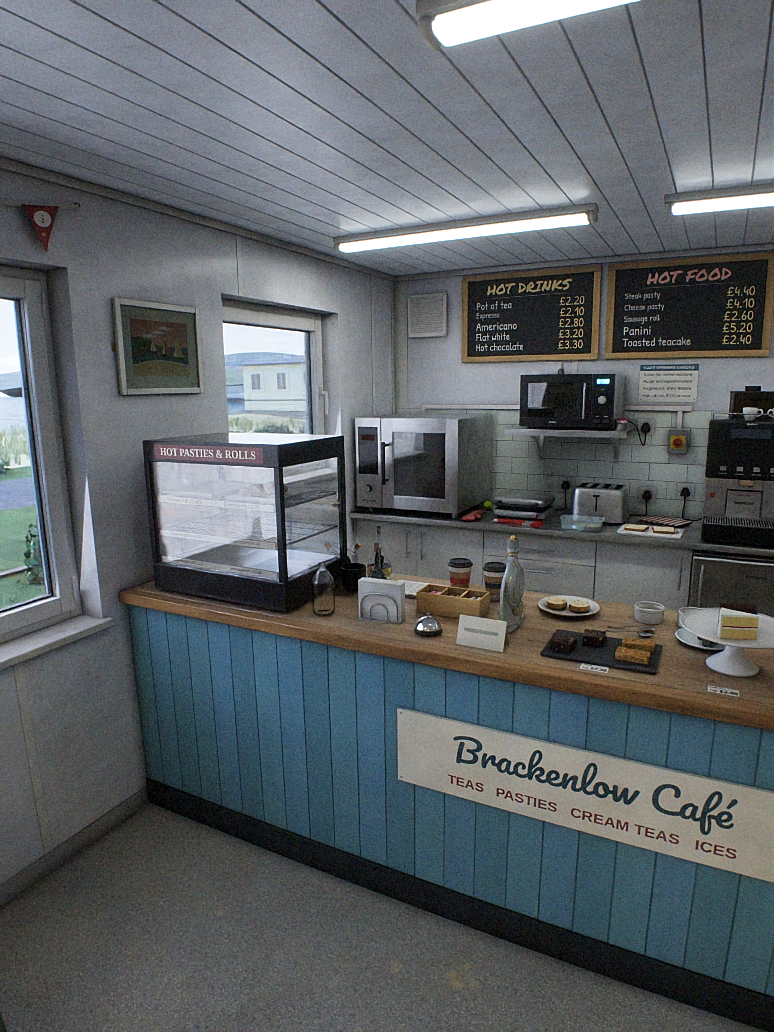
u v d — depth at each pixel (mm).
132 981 1773
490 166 2043
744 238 3049
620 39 1266
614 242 3149
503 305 3803
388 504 3736
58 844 2223
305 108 1591
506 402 3920
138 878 2172
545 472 3884
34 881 2139
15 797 2065
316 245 3169
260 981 1778
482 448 3827
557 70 1401
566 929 1811
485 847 1884
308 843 2211
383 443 3610
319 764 2124
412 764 1934
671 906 1650
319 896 2094
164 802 2542
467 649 1822
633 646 1767
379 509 3935
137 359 2360
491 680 1772
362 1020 1659
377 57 1342
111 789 2420
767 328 3196
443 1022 1650
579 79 1444
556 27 1224
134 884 2144
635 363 3540
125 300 2275
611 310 3524
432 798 1939
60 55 1286
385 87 1483
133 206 2287
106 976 1787
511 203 2468
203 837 2382
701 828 1564
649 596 3174
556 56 1339
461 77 1436
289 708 2138
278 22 1199
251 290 2901
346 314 3633
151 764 2542
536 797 1761
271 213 2567
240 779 2320
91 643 2293
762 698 1497
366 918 2001
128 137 1741
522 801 1784
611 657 1728
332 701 2047
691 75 1413
